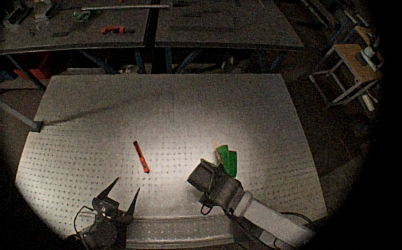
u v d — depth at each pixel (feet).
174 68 5.383
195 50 3.578
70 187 1.864
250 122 2.602
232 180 1.013
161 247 1.578
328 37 8.340
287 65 6.805
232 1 4.122
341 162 4.404
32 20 3.381
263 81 3.106
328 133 5.023
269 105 2.803
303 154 2.305
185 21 3.230
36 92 5.298
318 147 4.731
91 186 1.914
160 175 2.086
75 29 3.168
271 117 2.669
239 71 5.131
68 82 2.833
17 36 3.025
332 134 5.000
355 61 4.292
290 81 6.291
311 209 1.824
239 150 2.357
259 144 2.395
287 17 9.225
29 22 3.334
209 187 1.106
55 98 2.620
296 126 2.585
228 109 2.720
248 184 2.059
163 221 1.712
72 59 4.727
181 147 2.324
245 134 2.481
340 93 6.098
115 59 5.475
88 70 4.591
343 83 6.450
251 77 3.144
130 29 3.100
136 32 3.160
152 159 2.201
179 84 2.954
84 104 2.605
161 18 3.470
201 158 2.184
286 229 0.745
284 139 2.451
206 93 2.877
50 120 2.394
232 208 0.908
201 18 3.325
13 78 4.653
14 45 2.851
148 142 2.335
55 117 2.420
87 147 2.228
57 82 2.815
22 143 4.184
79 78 2.900
